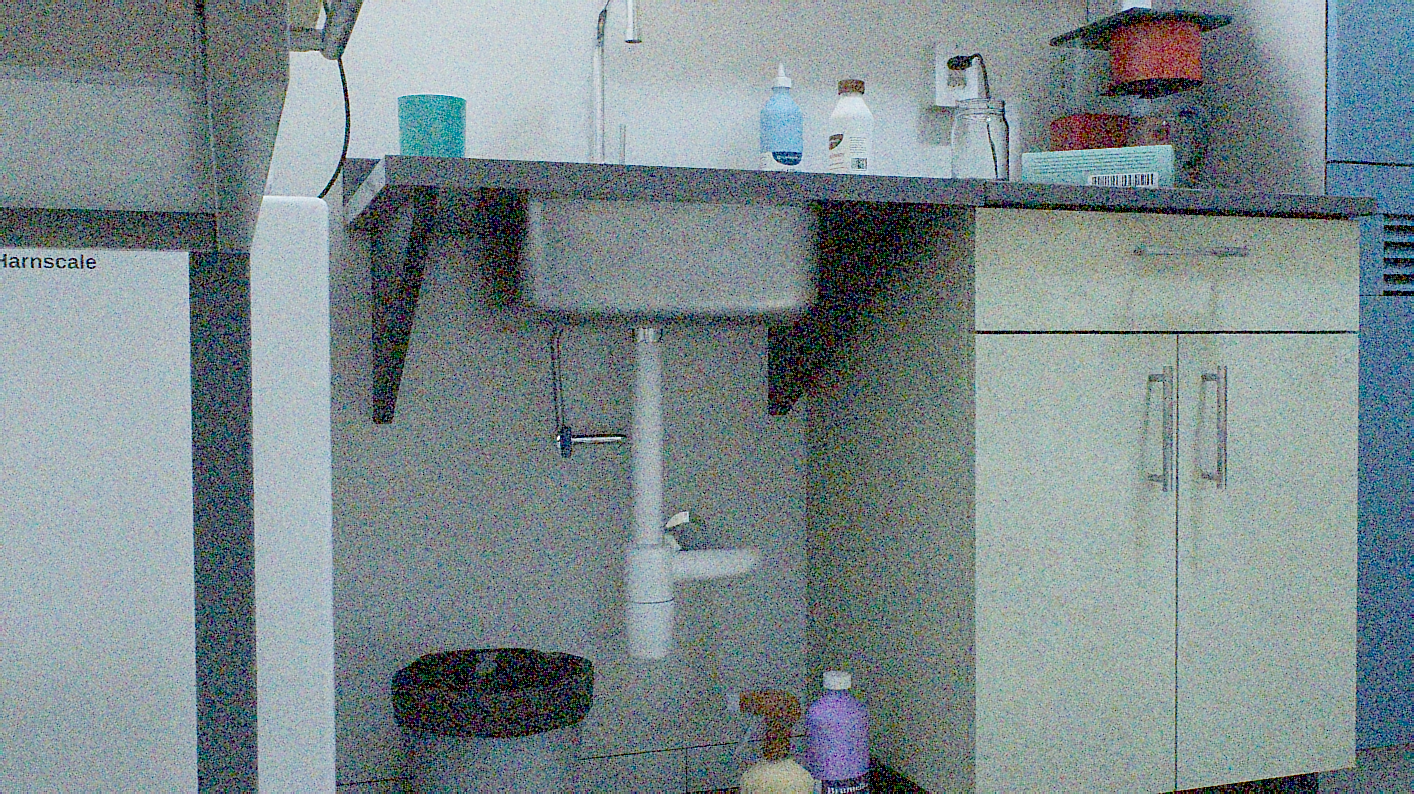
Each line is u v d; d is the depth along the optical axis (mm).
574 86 2029
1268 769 1841
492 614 2008
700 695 2120
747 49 2118
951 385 1727
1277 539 1836
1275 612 1838
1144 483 1762
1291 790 1943
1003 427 1691
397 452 1957
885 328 1898
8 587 1301
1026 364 1699
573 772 1680
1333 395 1861
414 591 1970
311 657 1395
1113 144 2169
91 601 1325
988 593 1690
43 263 1304
